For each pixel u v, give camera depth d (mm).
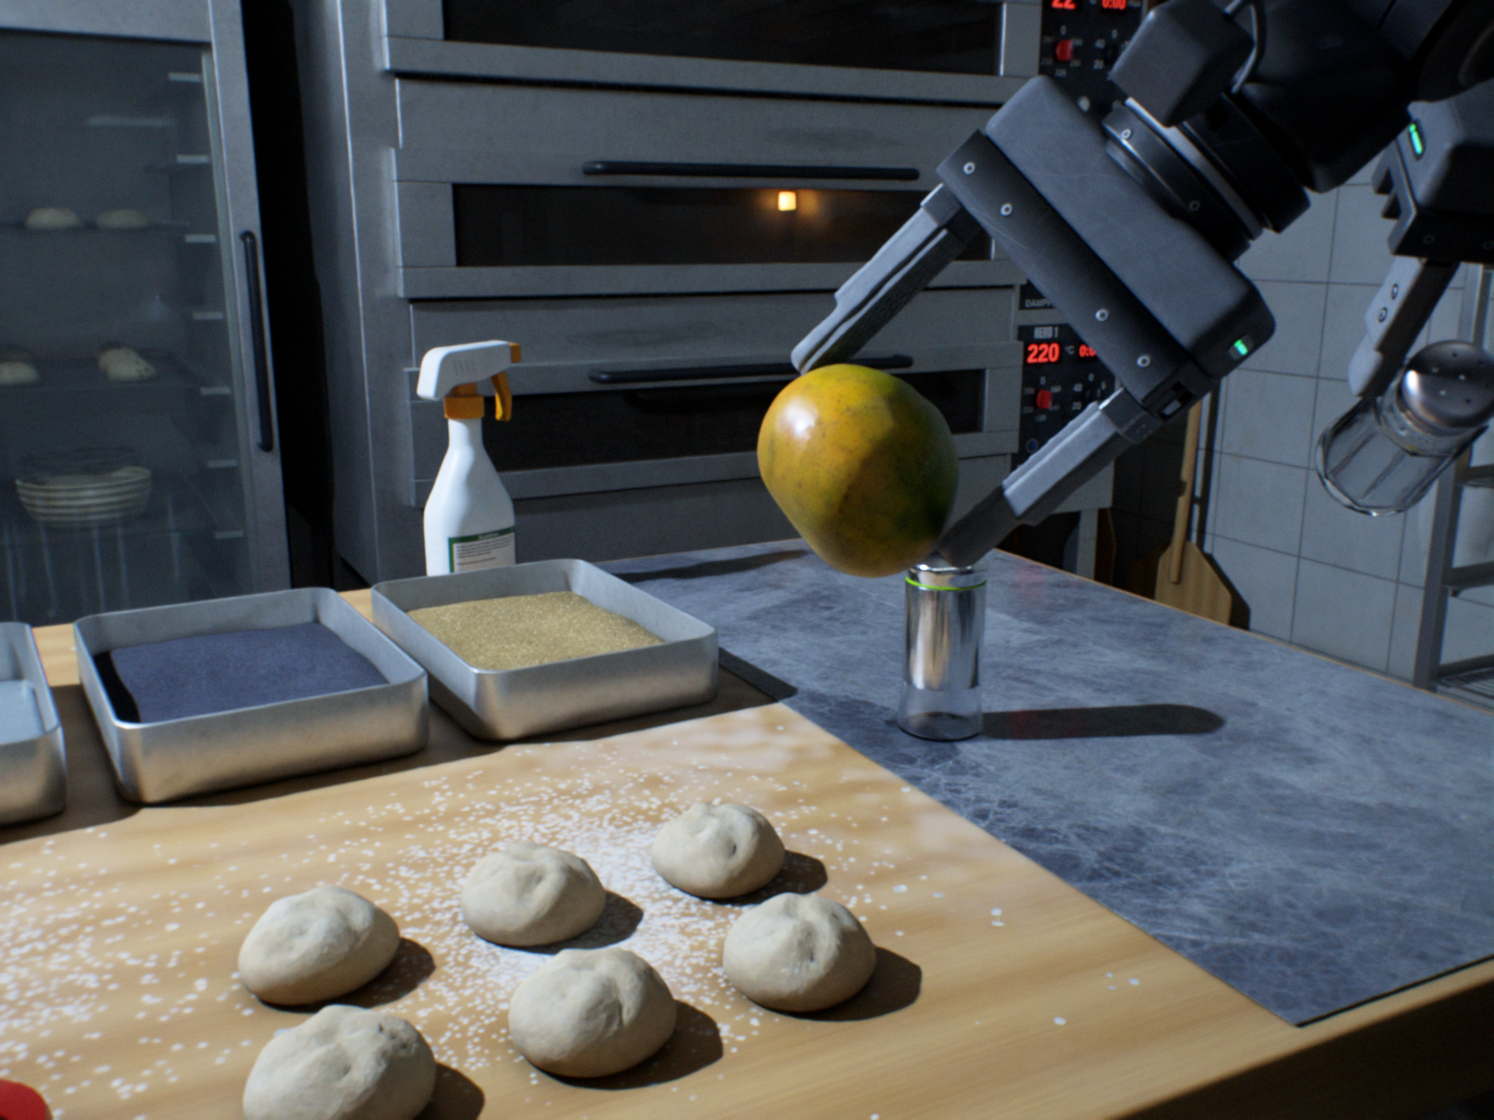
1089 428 451
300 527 3173
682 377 2360
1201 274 425
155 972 613
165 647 978
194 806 785
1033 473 459
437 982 604
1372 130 417
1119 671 1019
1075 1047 558
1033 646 1079
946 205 479
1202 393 462
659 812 777
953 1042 560
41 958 625
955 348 2686
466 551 1175
